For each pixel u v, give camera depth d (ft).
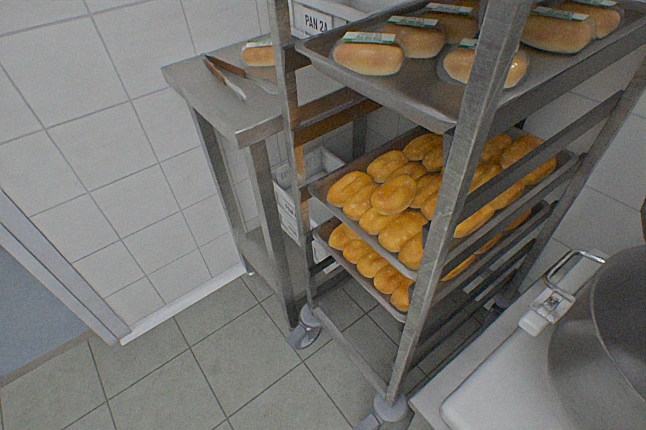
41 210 3.089
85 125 2.927
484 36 0.993
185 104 3.332
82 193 3.218
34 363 4.344
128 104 3.035
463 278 2.551
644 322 2.018
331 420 3.747
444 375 2.647
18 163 2.793
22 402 4.040
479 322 4.404
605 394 1.405
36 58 2.508
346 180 2.594
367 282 2.723
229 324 4.568
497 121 1.397
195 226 4.224
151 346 4.419
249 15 3.231
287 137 2.307
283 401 3.901
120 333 4.427
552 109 2.887
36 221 3.114
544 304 1.945
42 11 2.392
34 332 4.637
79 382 4.161
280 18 1.784
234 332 4.488
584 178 2.705
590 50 1.623
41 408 3.984
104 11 2.590
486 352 2.746
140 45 2.846
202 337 4.465
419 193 2.466
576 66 1.568
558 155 2.729
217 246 4.633
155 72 3.023
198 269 4.659
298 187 2.576
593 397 1.469
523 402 2.316
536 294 3.062
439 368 4.052
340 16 2.631
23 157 2.791
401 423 3.693
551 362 1.773
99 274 3.798
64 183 3.079
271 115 2.356
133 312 4.394
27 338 4.583
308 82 2.649
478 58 1.036
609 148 2.693
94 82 2.797
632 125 2.514
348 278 3.850
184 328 4.563
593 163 2.606
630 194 2.725
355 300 4.707
